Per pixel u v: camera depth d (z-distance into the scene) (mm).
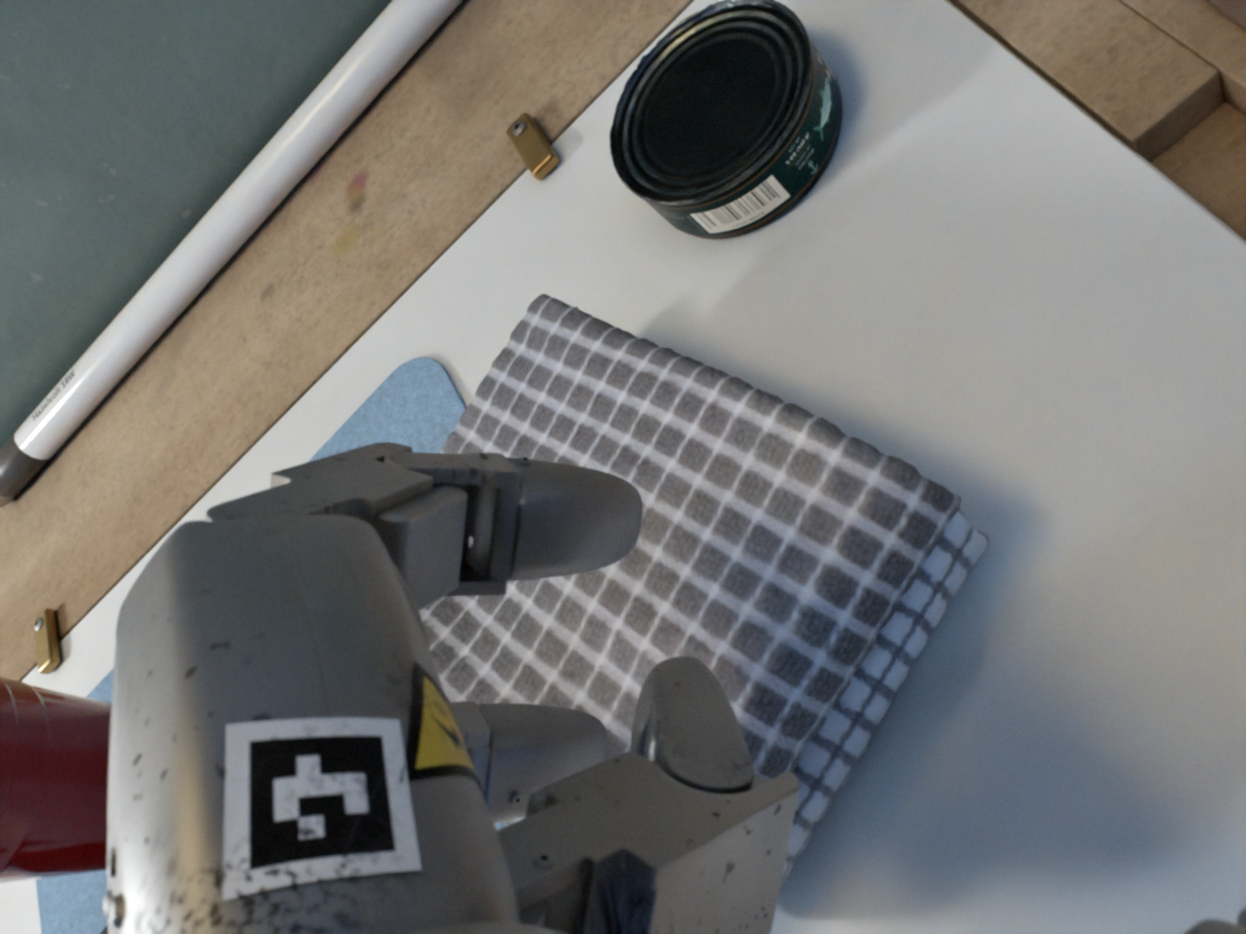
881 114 371
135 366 634
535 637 301
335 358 519
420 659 128
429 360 471
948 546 286
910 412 330
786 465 272
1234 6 306
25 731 391
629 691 280
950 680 298
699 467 286
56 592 608
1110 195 314
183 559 134
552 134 473
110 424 631
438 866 105
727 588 270
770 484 273
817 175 374
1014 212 330
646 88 402
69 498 633
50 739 399
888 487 260
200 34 569
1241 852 247
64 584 605
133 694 122
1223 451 275
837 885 299
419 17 535
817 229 372
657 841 137
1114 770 268
